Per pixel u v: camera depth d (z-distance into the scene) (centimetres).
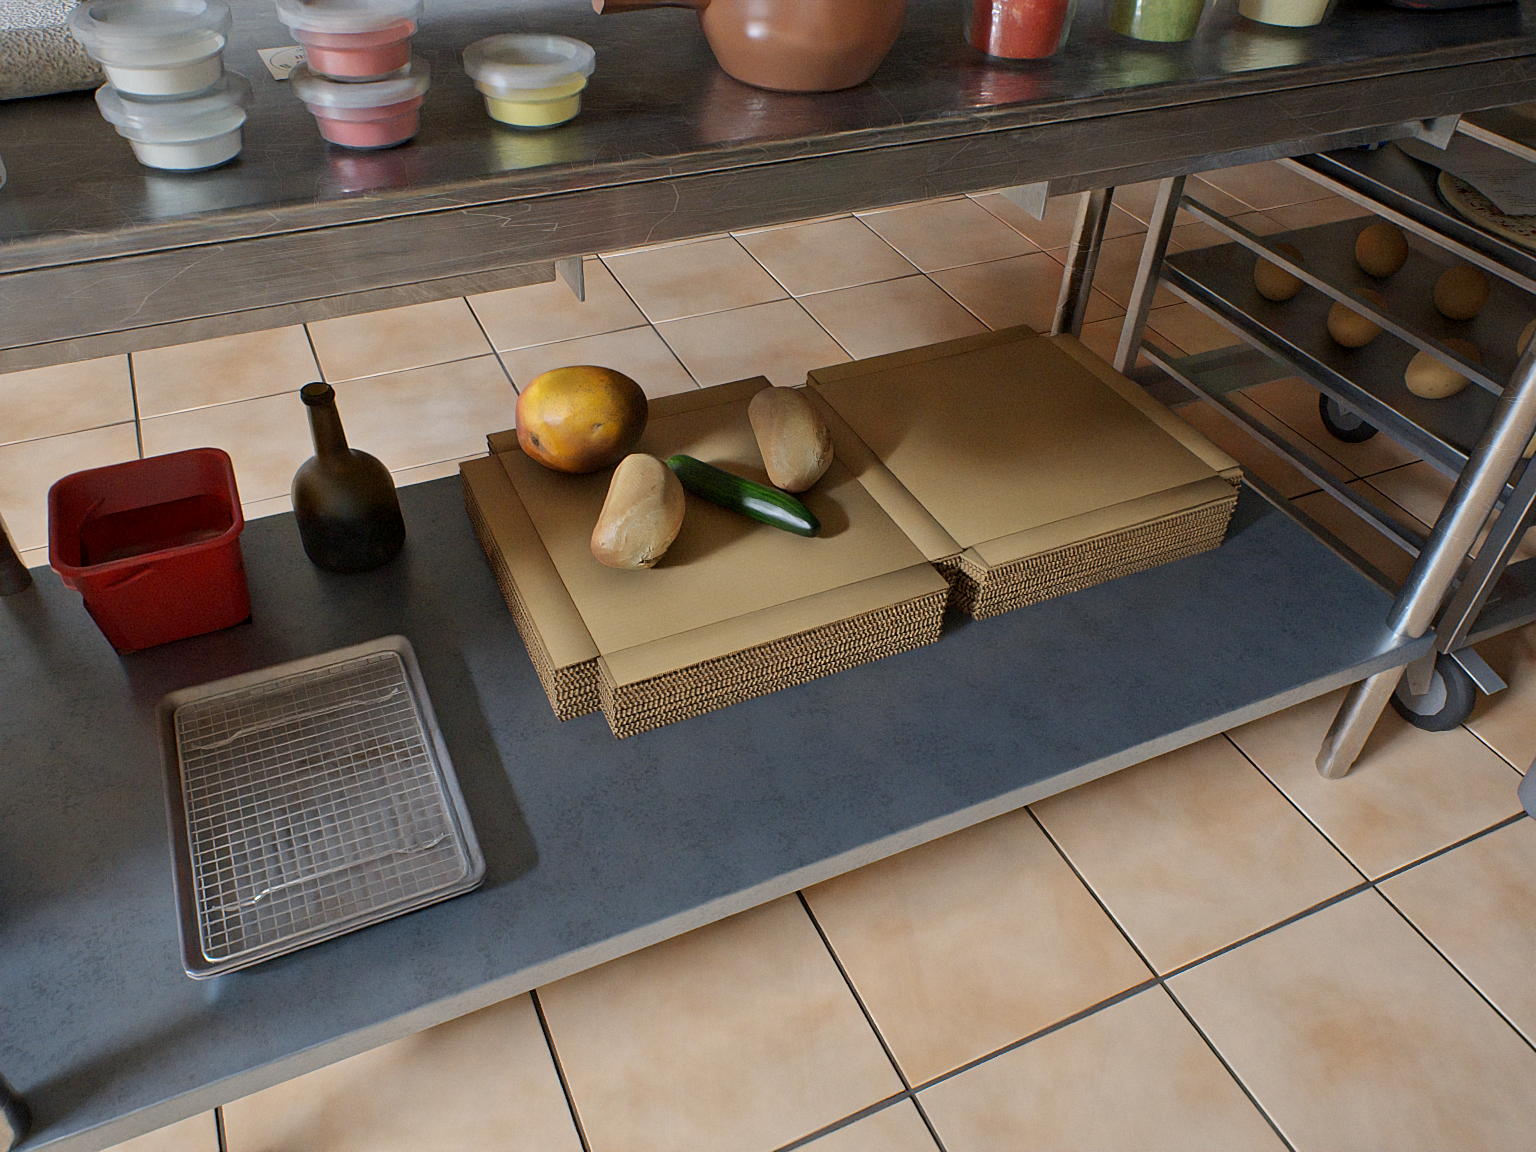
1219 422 208.8
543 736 115.0
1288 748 150.9
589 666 113.2
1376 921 131.8
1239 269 177.0
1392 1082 117.6
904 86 63.2
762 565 123.4
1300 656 127.3
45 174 50.8
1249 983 125.4
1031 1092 115.6
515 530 126.4
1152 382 187.2
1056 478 137.1
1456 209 136.7
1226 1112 114.8
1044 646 127.1
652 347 222.0
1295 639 129.3
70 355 71.0
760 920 129.2
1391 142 154.5
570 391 126.9
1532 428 112.2
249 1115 111.3
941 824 110.1
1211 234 268.7
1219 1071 117.9
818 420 129.7
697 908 101.3
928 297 240.9
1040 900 132.4
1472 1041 121.3
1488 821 143.0
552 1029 118.8
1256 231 270.8
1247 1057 119.1
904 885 133.3
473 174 52.4
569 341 222.5
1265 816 142.5
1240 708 121.5
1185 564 138.5
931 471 137.3
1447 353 136.2
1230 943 129.1
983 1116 113.7
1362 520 188.4
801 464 127.4
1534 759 141.8
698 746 114.8
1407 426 143.6
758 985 123.3
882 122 59.3
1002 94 62.8
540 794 109.7
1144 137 66.3
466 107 58.6
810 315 234.0
